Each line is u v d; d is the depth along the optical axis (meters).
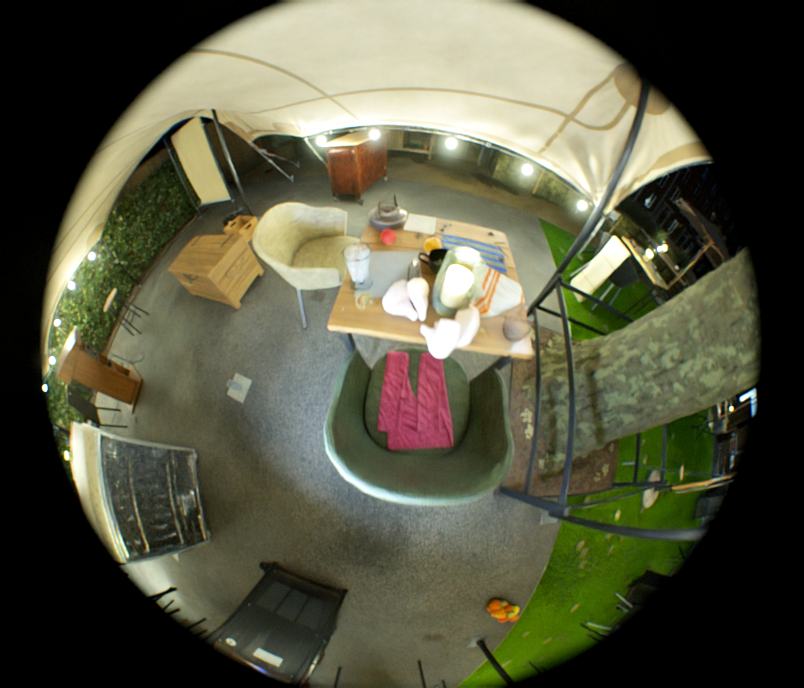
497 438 0.613
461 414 0.828
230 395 1.185
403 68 0.443
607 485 0.941
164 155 1.034
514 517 0.938
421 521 0.947
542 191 2.926
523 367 1.394
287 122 1.076
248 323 1.452
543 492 0.991
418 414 0.811
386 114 0.989
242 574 0.573
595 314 1.734
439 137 3.157
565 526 0.851
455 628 0.484
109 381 0.636
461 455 0.687
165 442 0.913
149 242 1.595
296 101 0.714
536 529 0.877
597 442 0.806
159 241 1.807
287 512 0.902
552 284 1.089
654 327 0.520
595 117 0.353
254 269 1.560
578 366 1.043
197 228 2.211
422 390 0.862
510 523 0.920
